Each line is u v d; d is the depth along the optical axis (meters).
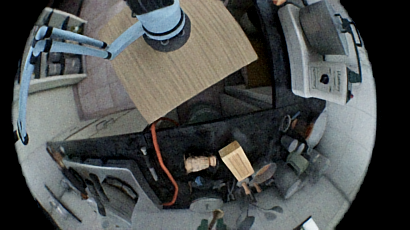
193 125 0.411
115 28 0.292
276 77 0.372
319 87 0.227
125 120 0.714
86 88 1.094
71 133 0.626
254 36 0.656
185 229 0.416
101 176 0.370
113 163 0.384
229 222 0.421
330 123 0.386
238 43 0.341
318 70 0.212
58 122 0.677
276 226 0.270
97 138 0.415
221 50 0.347
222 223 0.117
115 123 0.683
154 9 0.143
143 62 0.344
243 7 0.584
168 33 0.237
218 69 0.365
